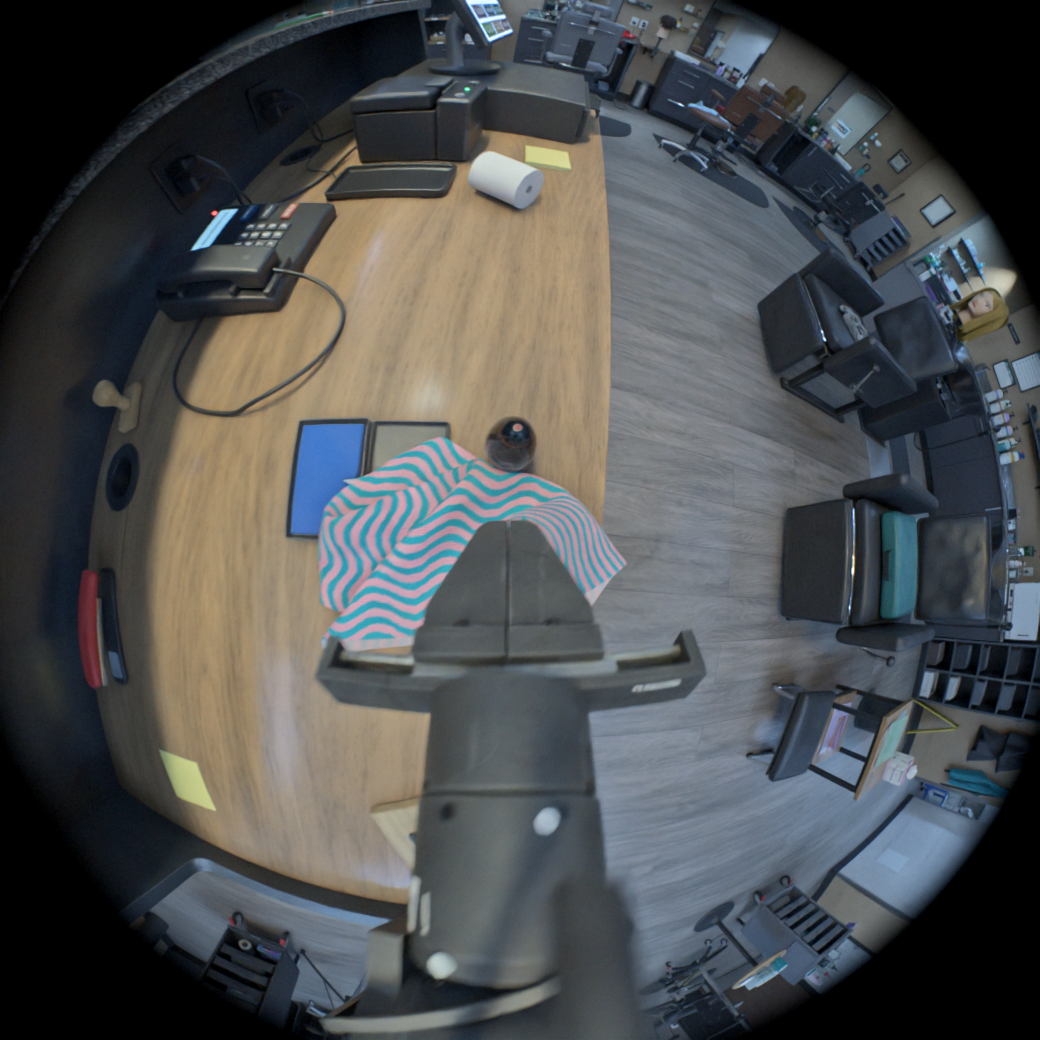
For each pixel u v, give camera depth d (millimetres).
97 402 175
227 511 261
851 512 866
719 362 1278
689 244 1371
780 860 1111
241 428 270
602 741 1041
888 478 733
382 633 259
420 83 208
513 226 338
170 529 246
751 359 1322
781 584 1218
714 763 1096
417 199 325
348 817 245
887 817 1392
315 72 194
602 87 1484
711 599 1152
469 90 229
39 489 122
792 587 1098
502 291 324
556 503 259
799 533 1104
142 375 247
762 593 1195
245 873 182
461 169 343
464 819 63
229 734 234
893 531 741
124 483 253
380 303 303
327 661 113
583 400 323
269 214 250
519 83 282
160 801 188
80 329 130
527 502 294
